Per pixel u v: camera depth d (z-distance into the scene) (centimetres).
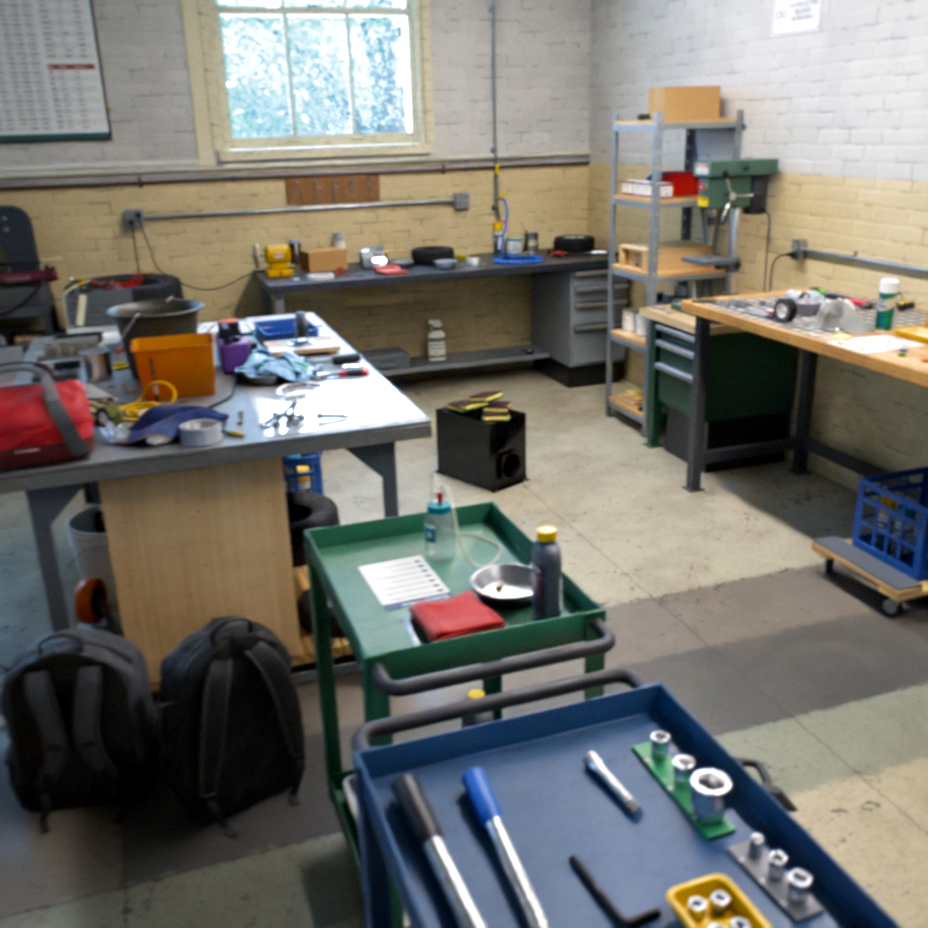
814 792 250.2
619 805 130.7
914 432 407.0
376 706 163.4
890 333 352.5
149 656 280.6
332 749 231.5
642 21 566.6
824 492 446.9
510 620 180.0
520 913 113.5
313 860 232.2
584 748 142.8
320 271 587.3
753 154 484.5
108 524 264.3
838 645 318.6
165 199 576.3
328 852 234.6
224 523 275.2
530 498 450.3
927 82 375.8
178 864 232.3
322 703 222.4
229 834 240.9
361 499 455.3
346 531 213.9
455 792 134.2
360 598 190.1
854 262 427.1
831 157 431.8
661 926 111.1
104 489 261.0
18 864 233.9
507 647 169.0
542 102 632.9
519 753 142.1
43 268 566.4
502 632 167.6
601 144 635.1
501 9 605.5
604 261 601.7
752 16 470.7
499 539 215.0
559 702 292.0
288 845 237.3
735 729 276.7
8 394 244.9
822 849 115.4
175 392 296.0
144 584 273.2
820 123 435.6
